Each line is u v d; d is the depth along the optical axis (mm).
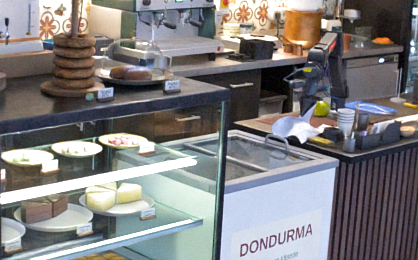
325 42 4125
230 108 5839
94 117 2839
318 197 3756
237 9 6610
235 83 5824
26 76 3237
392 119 4332
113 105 2882
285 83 6258
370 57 6722
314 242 3798
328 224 3839
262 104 6108
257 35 6376
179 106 3069
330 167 3770
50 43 5053
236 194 3419
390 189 4218
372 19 7157
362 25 7230
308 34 6429
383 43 6857
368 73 6736
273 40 6317
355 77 6639
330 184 3793
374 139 3916
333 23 6761
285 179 3596
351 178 4015
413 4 6929
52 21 5571
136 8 5406
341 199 3972
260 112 6113
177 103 3061
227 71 5726
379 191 4156
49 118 2726
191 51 5632
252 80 5923
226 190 3379
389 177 4188
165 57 5383
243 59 5867
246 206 3470
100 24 5637
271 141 4013
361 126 4092
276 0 6865
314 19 6423
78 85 2984
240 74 5838
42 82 3152
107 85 3159
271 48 6002
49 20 5555
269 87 6362
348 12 6962
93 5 5685
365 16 7199
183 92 3115
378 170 4138
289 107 6260
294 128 3997
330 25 6741
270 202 3559
